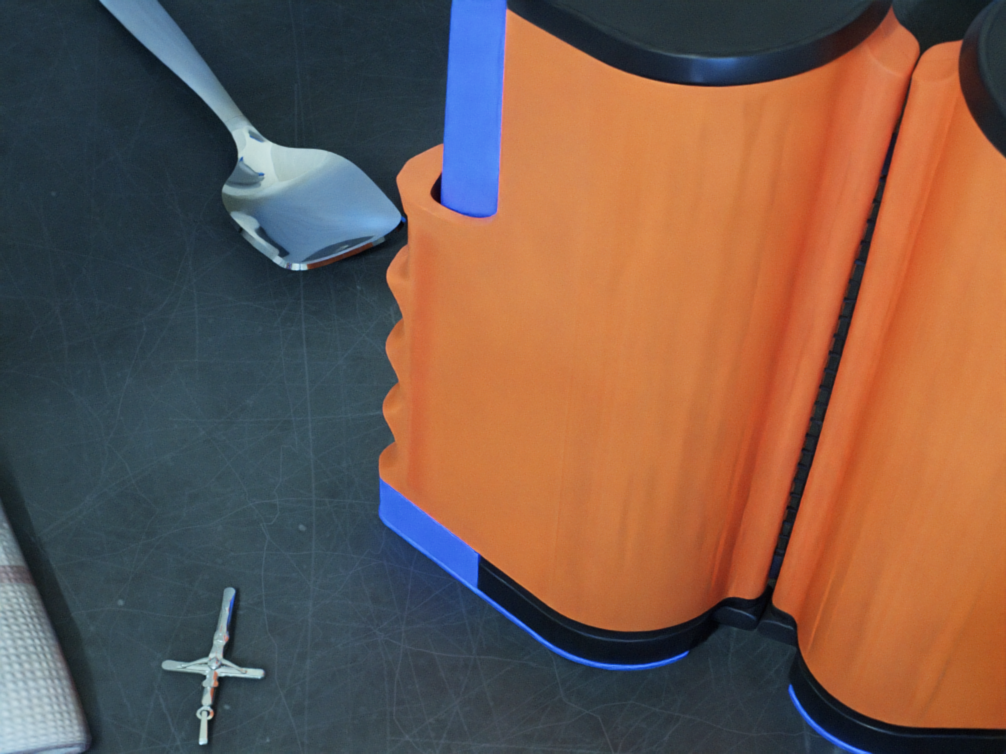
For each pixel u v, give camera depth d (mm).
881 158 350
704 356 383
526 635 492
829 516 434
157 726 478
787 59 320
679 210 348
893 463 391
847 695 460
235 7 588
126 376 526
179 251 545
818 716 476
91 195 554
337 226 542
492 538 470
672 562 446
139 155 561
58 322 533
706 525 437
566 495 432
